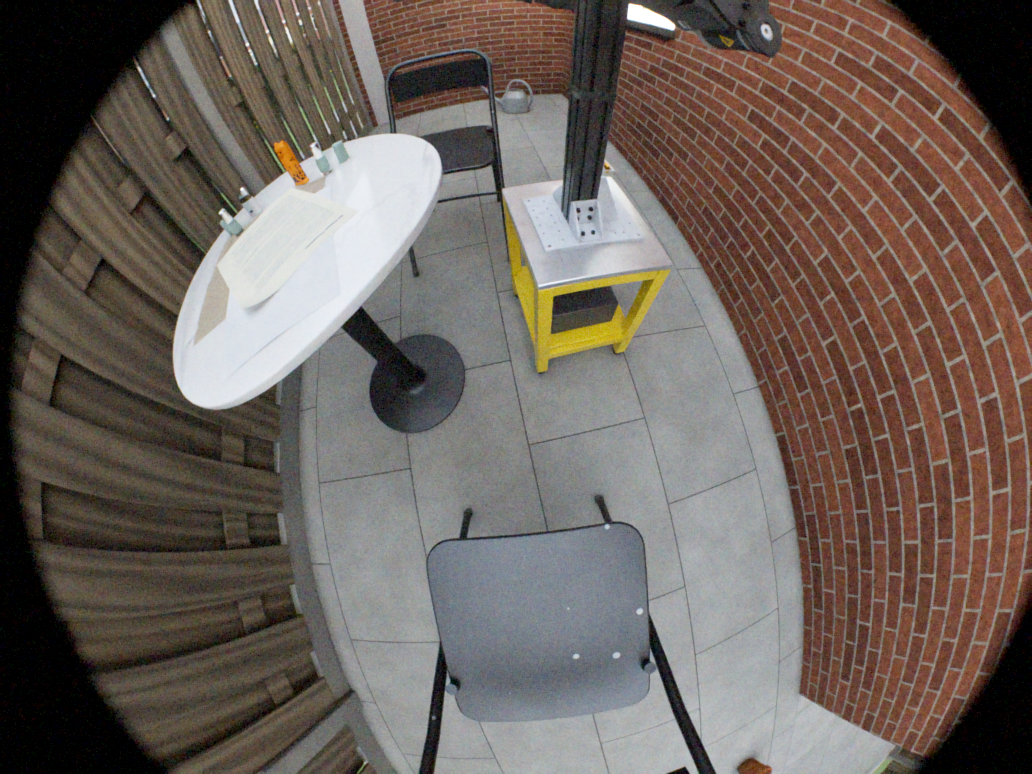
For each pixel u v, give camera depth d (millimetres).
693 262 1190
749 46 100
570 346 896
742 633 722
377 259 280
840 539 601
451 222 1250
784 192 597
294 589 661
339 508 865
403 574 809
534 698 350
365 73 1223
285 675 423
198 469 429
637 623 395
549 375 1013
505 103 1628
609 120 365
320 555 807
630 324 836
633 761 549
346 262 282
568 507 885
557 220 610
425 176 330
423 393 970
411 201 312
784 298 770
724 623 743
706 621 752
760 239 788
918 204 185
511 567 428
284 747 215
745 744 504
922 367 311
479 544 438
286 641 501
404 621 757
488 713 336
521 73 1640
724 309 1114
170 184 232
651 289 671
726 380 1015
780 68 312
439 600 407
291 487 825
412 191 319
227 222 286
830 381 648
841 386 605
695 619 757
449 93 1699
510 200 648
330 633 713
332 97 1007
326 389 995
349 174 350
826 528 674
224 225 299
